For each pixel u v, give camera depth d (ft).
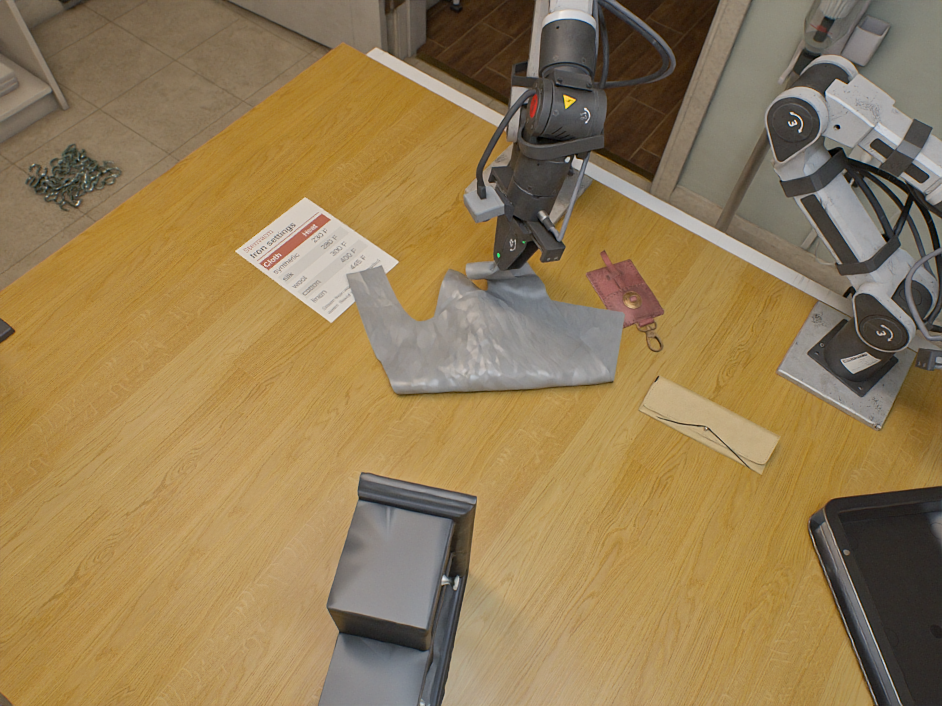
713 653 2.676
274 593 2.694
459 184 3.797
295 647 2.604
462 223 3.662
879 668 2.623
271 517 2.839
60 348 3.166
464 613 2.696
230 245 3.506
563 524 2.892
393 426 3.067
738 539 2.903
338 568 2.072
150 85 7.743
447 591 2.669
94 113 7.483
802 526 2.946
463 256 3.554
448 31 8.502
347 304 3.367
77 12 8.274
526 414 3.132
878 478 3.075
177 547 2.760
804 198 2.831
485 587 2.749
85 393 3.064
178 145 7.326
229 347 3.217
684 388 3.143
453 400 3.147
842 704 2.615
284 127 3.935
